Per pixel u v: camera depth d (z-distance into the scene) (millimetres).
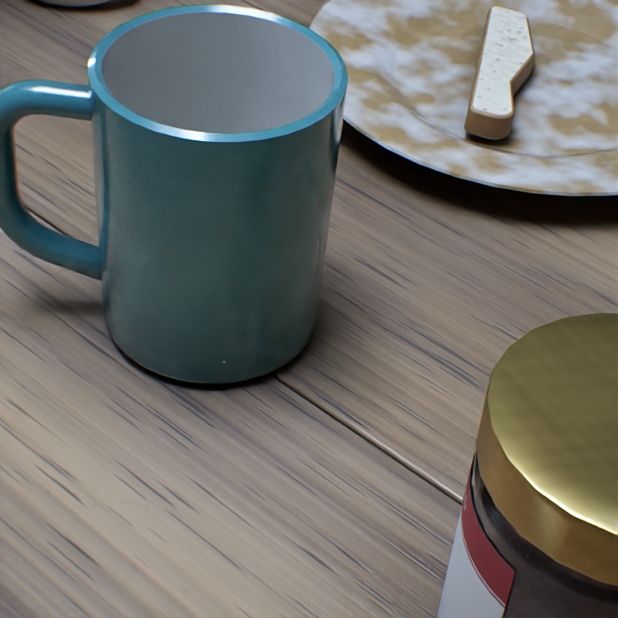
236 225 393
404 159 550
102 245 427
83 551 386
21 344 449
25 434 418
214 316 416
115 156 391
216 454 418
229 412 432
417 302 481
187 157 377
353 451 424
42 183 518
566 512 279
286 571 386
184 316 417
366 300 480
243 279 408
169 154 377
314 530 398
